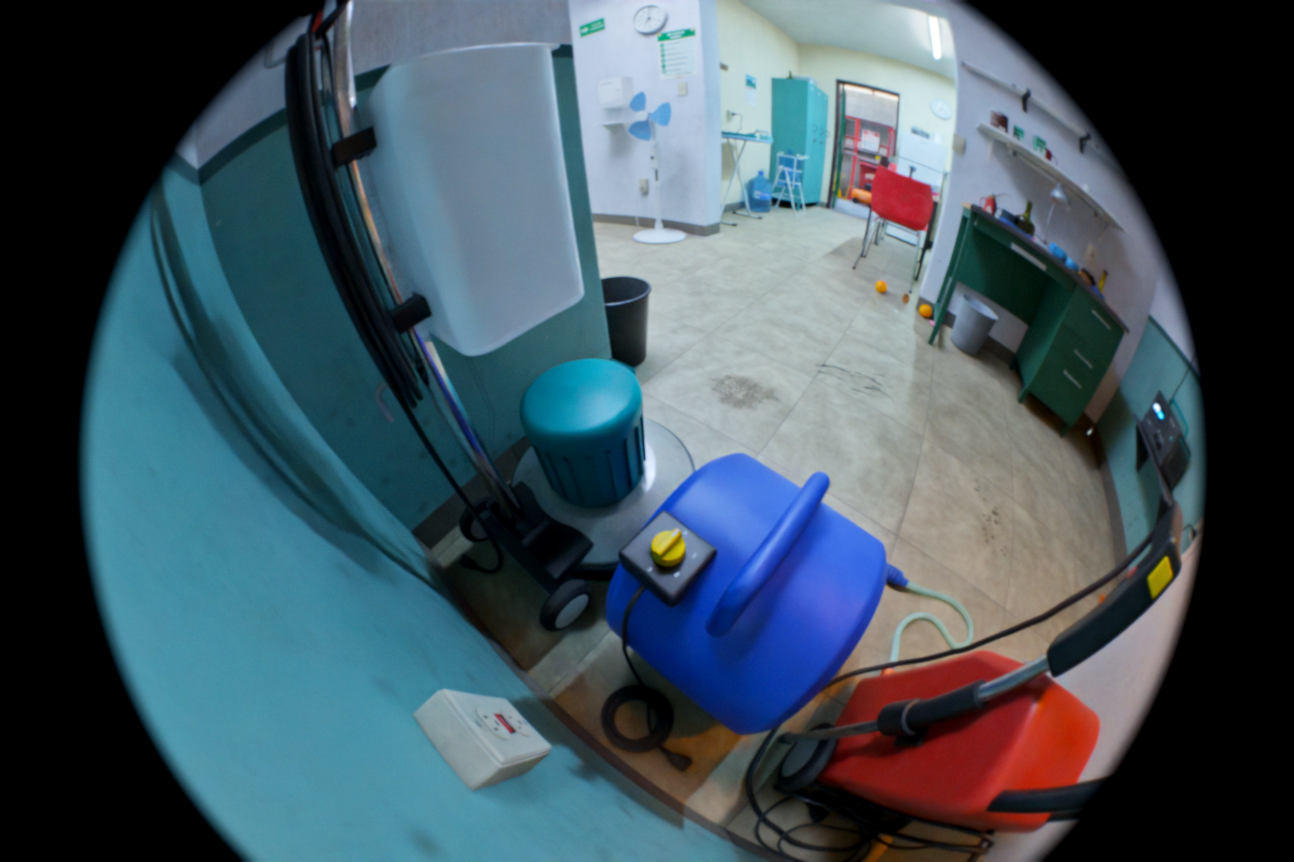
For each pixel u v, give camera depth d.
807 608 0.334
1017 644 0.482
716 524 0.405
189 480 0.077
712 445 0.992
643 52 1.281
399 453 0.637
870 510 0.819
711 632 0.355
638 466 0.701
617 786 0.354
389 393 0.560
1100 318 0.416
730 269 1.847
